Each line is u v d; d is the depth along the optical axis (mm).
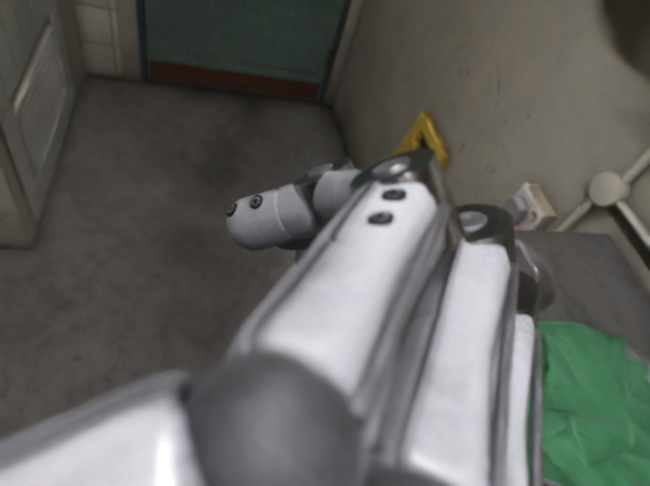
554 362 516
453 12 1229
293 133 2064
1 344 1191
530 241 678
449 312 69
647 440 509
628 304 644
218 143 1893
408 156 75
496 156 1030
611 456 458
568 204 829
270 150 1949
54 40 1538
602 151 765
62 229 1450
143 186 1645
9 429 1079
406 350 63
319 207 89
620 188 704
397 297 51
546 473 430
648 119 691
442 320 67
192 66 2008
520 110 961
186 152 1811
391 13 1625
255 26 1913
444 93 1256
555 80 871
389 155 1593
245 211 103
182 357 1288
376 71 1739
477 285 75
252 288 1490
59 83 1599
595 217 773
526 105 944
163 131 1854
